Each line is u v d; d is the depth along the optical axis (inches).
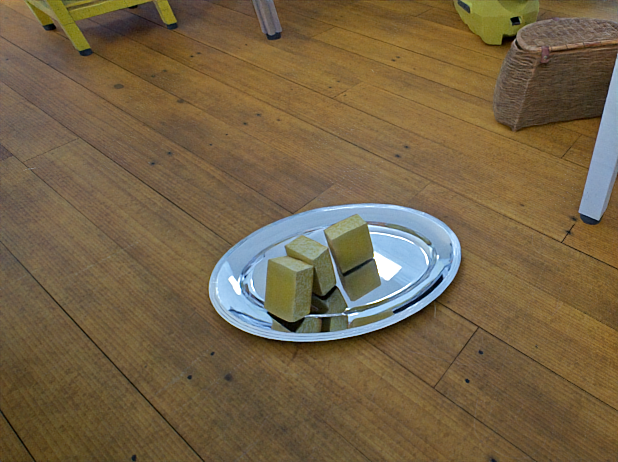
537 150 42.51
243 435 23.52
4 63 54.09
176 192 37.45
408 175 39.51
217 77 52.25
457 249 31.97
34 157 40.66
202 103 47.95
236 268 30.85
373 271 31.56
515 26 57.07
